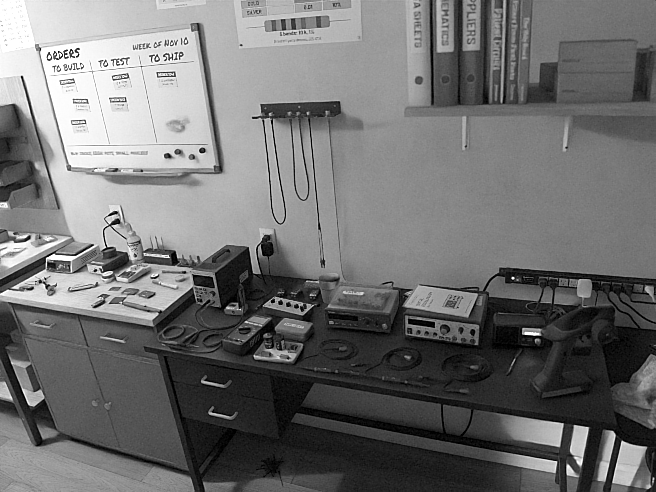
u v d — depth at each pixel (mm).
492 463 2114
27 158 2381
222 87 1885
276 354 1597
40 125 2284
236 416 1727
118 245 2408
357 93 1718
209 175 2063
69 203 2415
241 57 1812
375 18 1600
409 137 1716
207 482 2143
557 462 1950
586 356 1460
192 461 1933
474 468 2099
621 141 1492
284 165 1925
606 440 1908
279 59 1766
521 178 1640
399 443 2263
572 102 1068
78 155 2259
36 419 2589
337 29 1654
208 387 1718
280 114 1842
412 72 1143
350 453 2236
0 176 2346
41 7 2026
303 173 1910
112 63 2001
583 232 1637
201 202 2132
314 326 1738
